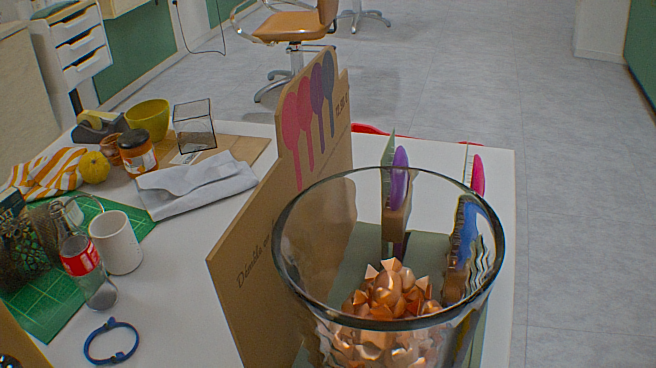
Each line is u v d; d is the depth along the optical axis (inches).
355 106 105.68
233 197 31.19
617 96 103.12
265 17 175.95
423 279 13.82
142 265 26.24
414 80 115.49
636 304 52.57
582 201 71.72
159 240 28.03
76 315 23.02
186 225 29.08
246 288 12.96
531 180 77.85
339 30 153.87
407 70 121.11
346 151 21.36
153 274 25.58
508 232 26.18
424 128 95.29
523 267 61.55
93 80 109.52
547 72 116.29
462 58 126.41
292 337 17.25
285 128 14.33
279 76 123.95
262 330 14.38
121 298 24.08
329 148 18.85
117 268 25.20
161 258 26.67
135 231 28.73
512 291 22.53
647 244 61.27
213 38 159.44
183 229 28.78
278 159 14.34
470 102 103.70
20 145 73.76
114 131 37.86
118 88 118.68
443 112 100.49
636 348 47.02
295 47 107.69
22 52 70.78
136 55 123.55
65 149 35.70
